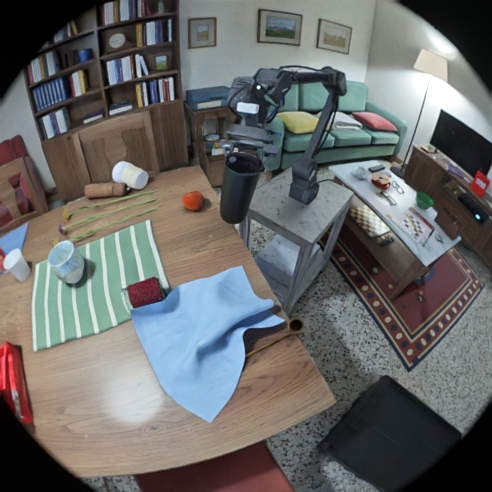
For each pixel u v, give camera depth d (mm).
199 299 532
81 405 364
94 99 1675
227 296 551
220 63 1963
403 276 1278
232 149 565
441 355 1141
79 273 544
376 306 1399
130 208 769
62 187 1830
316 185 1034
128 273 598
